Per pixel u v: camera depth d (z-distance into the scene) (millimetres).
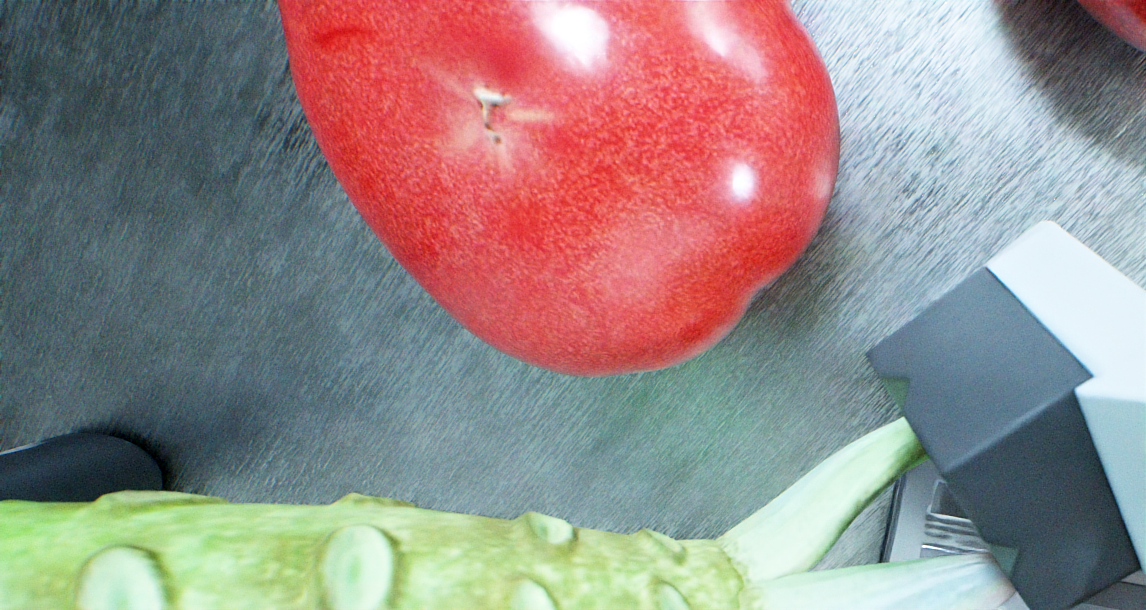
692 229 122
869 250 169
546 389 185
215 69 152
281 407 187
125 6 147
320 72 110
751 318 176
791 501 59
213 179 162
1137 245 168
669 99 111
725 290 135
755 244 129
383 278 172
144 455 190
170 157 160
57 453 177
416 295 174
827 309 175
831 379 184
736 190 120
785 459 194
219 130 158
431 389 185
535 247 119
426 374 183
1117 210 165
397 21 104
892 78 153
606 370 144
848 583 54
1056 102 155
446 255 121
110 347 180
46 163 161
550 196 114
